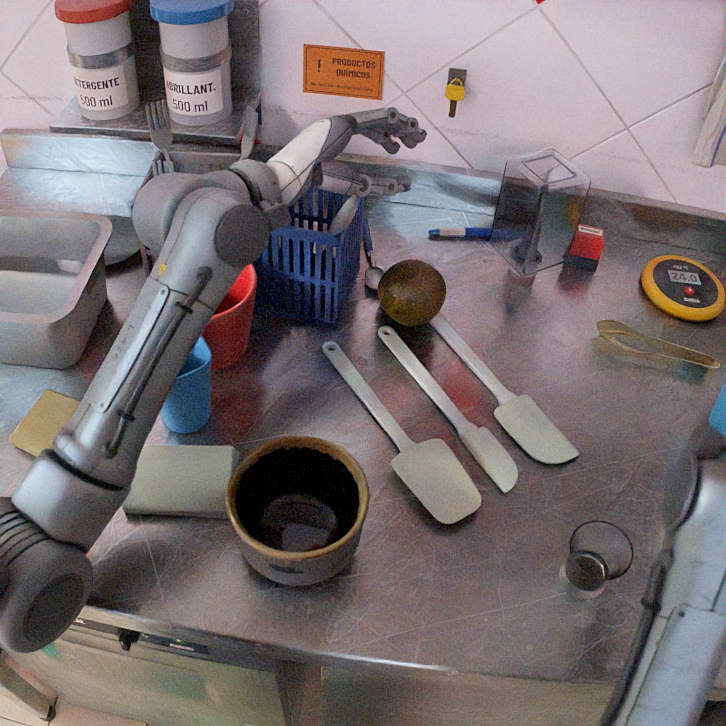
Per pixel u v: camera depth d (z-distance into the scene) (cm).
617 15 76.4
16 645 50.1
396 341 81.5
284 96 91.1
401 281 77.9
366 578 63.8
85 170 100.9
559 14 77.6
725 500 38.9
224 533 65.8
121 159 98.8
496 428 75.3
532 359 81.9
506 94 86.8
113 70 80.6
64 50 88.3
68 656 100.4
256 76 88.7
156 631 61.5
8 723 127.6
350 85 88.5
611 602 63.0
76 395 74.9
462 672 58.6
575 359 82.3
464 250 93.4
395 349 80.6
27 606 49.4
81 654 99.3
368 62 85.7
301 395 76.7
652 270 91.1
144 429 56.8
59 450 54.7
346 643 59.7
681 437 75.8
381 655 59.1
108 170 100.5
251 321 77.3
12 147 98.8
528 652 59.8
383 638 60.1
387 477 70.8
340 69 86.9
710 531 39.2
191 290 55.7
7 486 67.0
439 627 61.0
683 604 39.9
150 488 66.4
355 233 81.3
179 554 64.0
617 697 41.5
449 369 80.2
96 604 60.1
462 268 91.1
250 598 61.8
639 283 91.6
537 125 89.4
